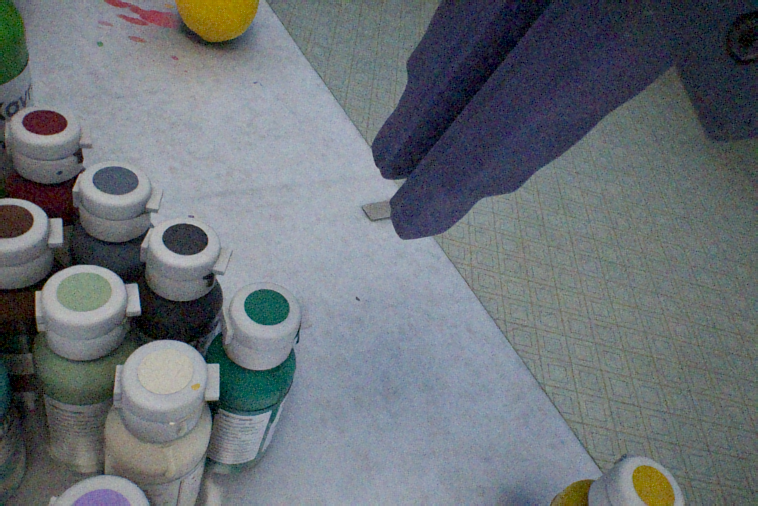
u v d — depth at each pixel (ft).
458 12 0.404
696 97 0.217
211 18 1.520
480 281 4.843
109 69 1.448
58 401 0.721
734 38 0.199
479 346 1.208
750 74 0.197
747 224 6.589
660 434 4.337
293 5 6.942
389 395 1.075
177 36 1.618
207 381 0.656
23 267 0.703
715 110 0.211
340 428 1.009
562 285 5.089
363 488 0.954
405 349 1.151
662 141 7.301
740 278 5.884
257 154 1.399
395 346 1.149
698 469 4.228
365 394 1.063
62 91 1.353
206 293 0.790
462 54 0.413
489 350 1.209
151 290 0.787
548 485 1.049
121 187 0.778
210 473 0.903
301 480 0.936
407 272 1.285
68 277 0.672
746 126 0.206
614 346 4.787
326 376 1.066
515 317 4.689
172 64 1.531
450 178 0.450
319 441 0.983
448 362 1.160
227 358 0.754
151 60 1.518
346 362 1.095
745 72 0.199
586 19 0.303
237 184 1.319
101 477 0.550
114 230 0.789
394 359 1.128
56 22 1.512
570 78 0.321
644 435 4.291
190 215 1.222
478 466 1.034
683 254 5.878
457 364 1.163
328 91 1.654
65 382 0.699
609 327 4.914
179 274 0.737
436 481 0.995
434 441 1.041
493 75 0.385
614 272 5.399
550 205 5.800
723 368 4.977
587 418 4.246
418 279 1.281
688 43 0.216
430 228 0.549
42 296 0.652
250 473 0.920
